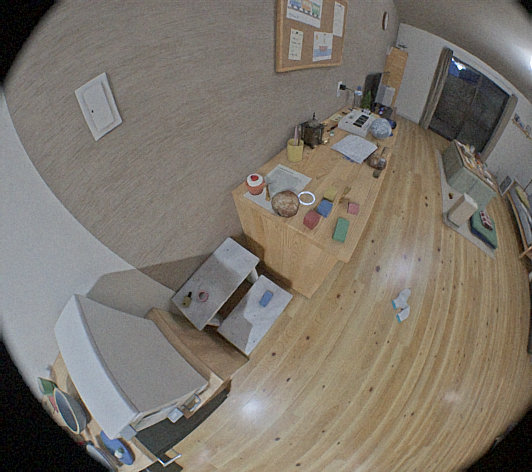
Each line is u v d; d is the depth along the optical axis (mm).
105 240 295
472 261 1205
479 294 973
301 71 650
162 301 572
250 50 397
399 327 945
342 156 861
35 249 99
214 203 637
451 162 2009
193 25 222
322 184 727
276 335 954
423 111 3016
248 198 669
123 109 224
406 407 534
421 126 3182
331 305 1078
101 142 213
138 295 446
